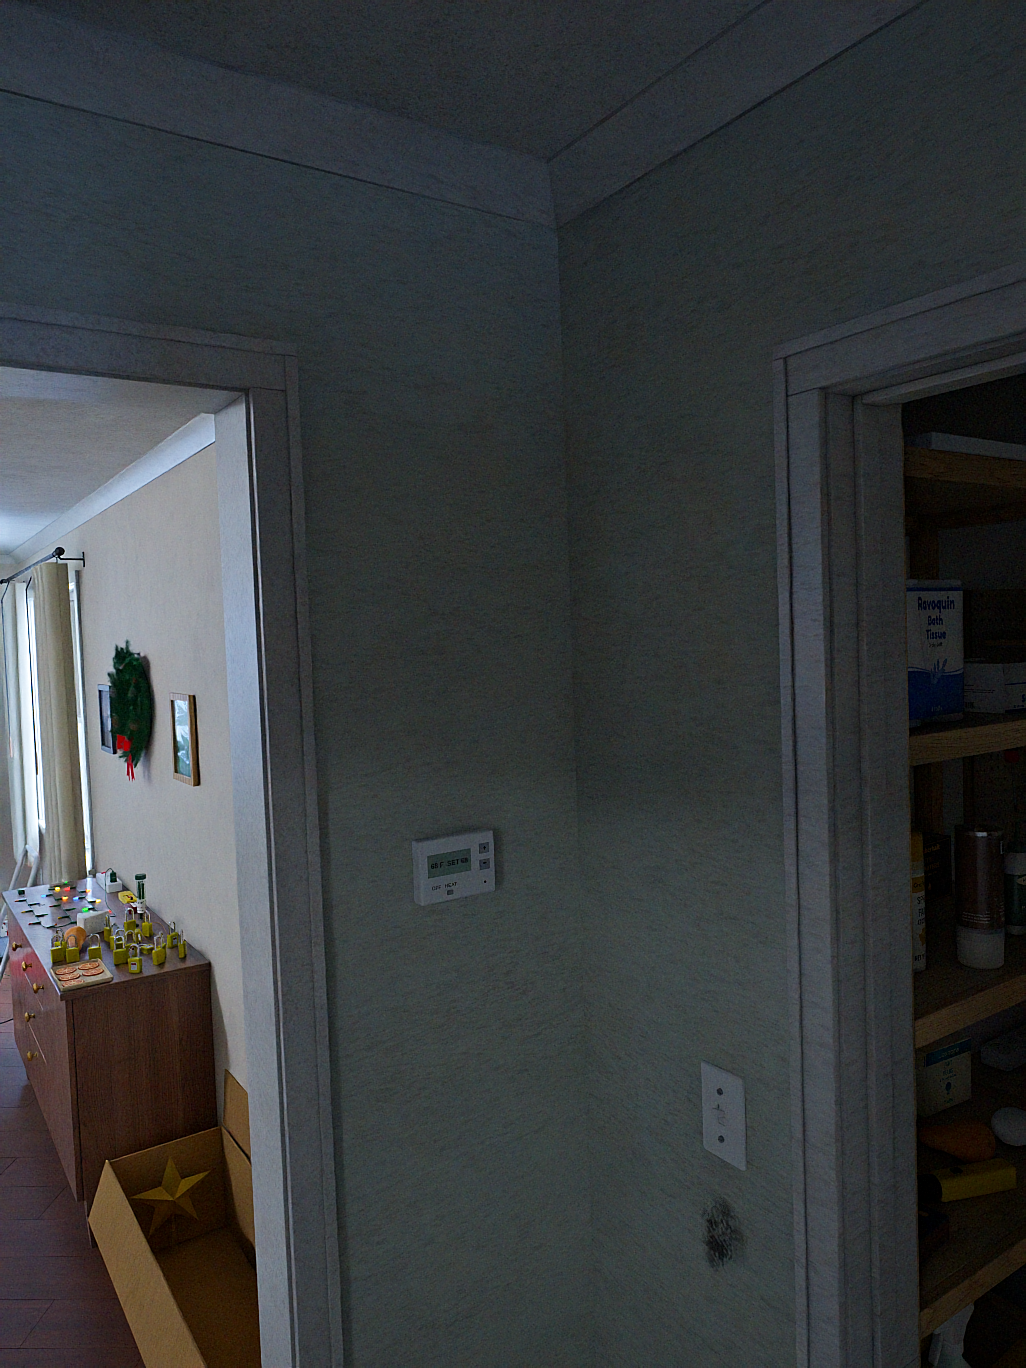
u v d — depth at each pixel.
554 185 1.321
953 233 0.888
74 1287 2.730
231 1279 2.729
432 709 1.277
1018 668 1.447
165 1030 2.998
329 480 1.191
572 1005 1.416
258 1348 2.458
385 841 1.242
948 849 1.746
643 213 1.229
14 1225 3.035
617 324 1.282
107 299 1.045
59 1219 3.058
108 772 4.241
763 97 1.052
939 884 1.729
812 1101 1.066
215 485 2.753
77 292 1.028
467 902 1.313
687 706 1.212
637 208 1.237
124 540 3.737
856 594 1.040
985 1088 1.808
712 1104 1.207
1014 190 0.840
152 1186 2.859
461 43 1.032
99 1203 2.728
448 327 1.281
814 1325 1.082
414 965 1.269
